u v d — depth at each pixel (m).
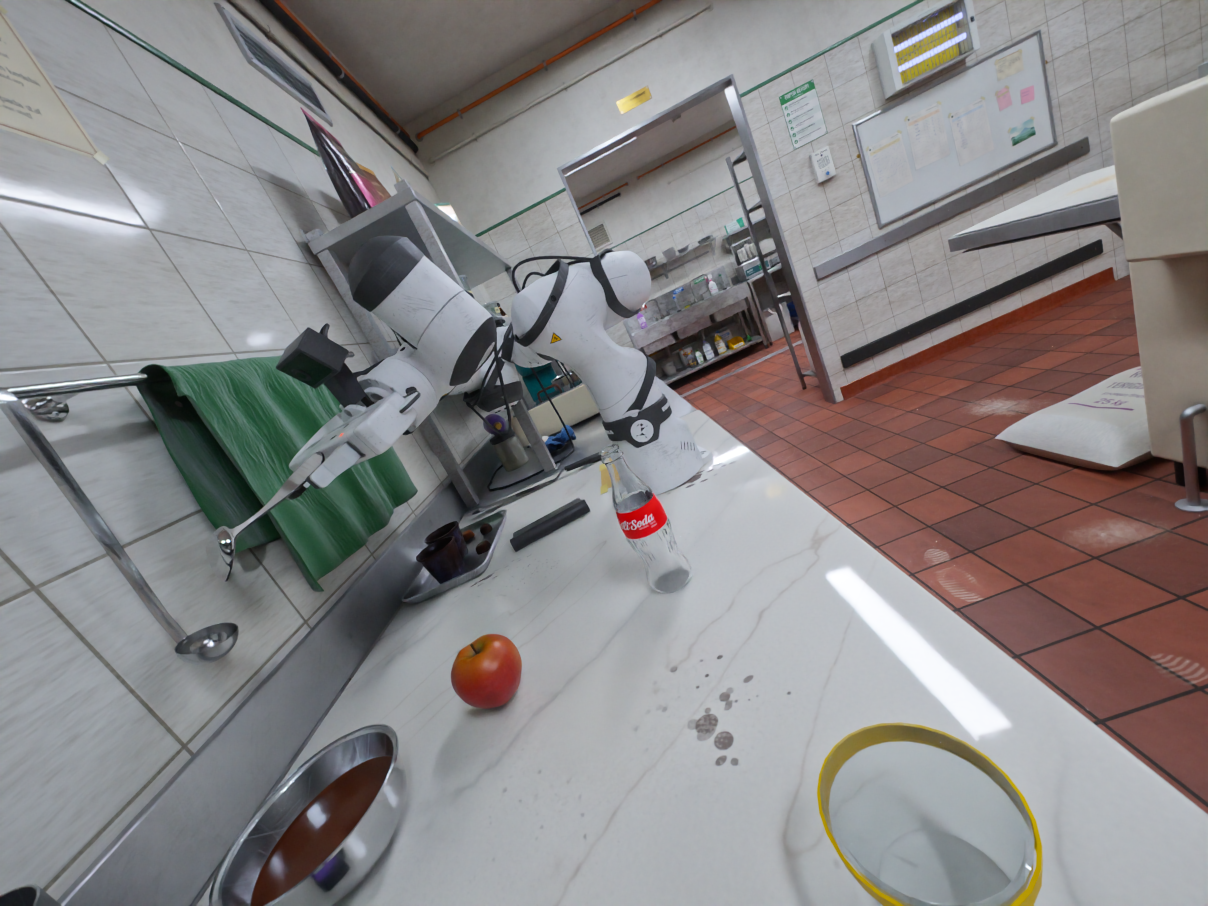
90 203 0.608
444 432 1.379
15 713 0.362
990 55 2.607
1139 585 1.186
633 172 5.839
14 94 0.574
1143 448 1.495
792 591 0.421
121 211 0.648
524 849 0.312
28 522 0.417
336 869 0.307
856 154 2.754
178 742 0.452
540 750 0.383
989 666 0.286
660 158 5.797
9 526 0.404
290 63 1.473
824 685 0.323
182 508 0.552
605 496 0.867
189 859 0.409
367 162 1.784
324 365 0.504
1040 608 1.246
